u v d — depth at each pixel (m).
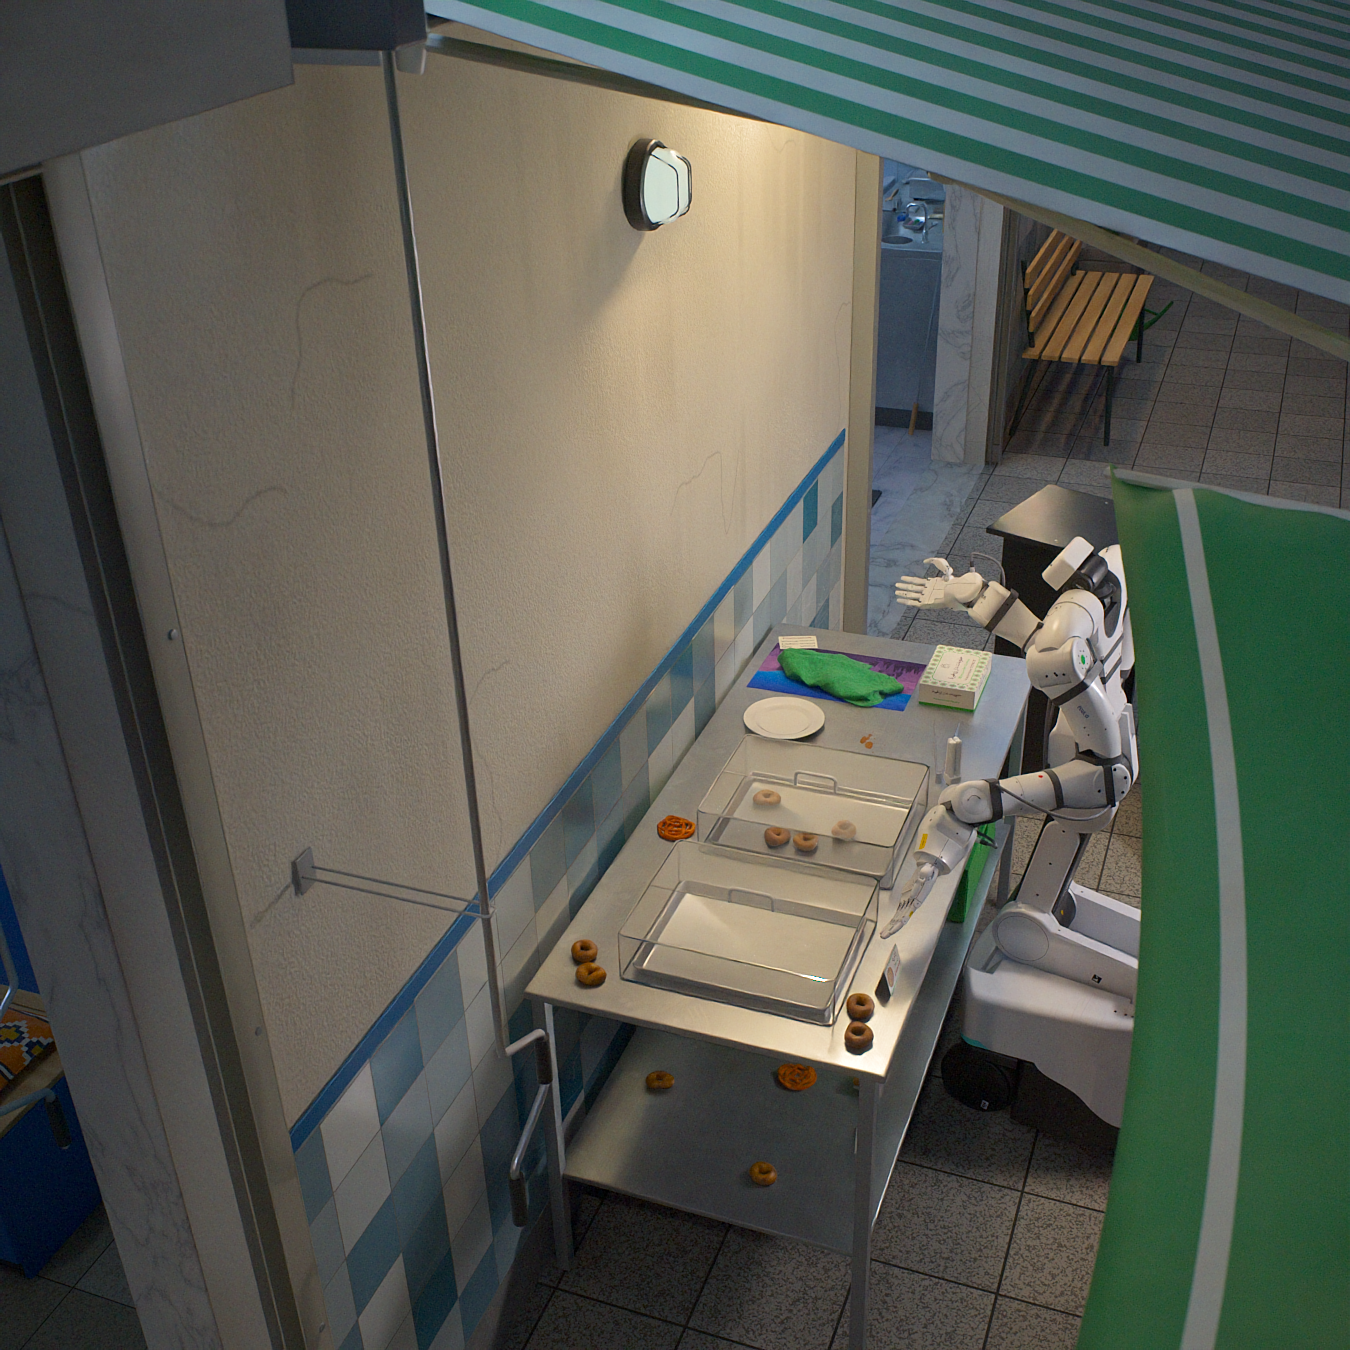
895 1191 3.649
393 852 2.538
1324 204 1.863
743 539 4.037
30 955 2.137
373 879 2.262
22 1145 3.395
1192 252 1.589
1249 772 1.395
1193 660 1.522
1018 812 3.187
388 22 1.577
